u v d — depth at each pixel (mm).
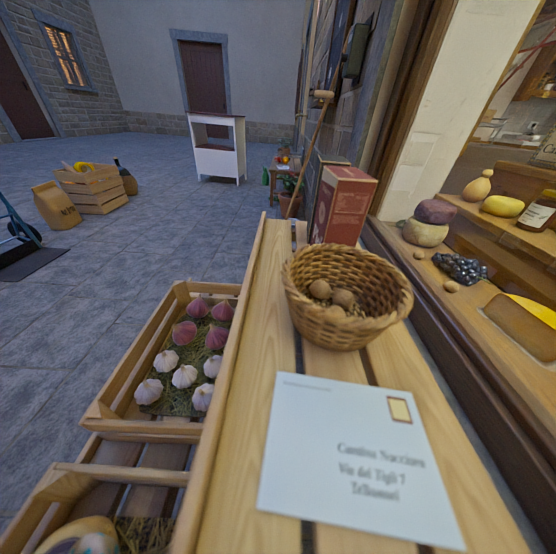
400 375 260
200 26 6617
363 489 174
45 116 5552
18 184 2670
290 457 188
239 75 7306
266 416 214
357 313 331
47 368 900
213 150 3050
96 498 337
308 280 362
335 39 1313
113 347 996
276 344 282
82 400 812
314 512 162
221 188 3152
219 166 3175
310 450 192
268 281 388
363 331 227
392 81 680
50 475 284
